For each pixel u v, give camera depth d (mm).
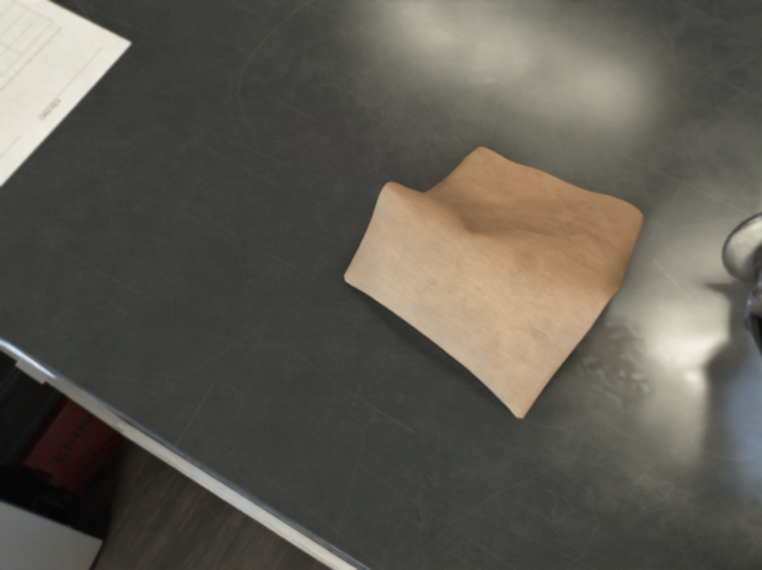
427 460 553
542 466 544
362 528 539
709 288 582
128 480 1652
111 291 629
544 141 644
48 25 746
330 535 539
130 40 729
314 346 594
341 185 647
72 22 744
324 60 698
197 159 671
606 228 576
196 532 1597
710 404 549
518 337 538
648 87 655
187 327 610
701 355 563
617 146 636
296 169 657
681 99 647
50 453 1472
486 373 554
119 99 704
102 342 613
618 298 586
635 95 653
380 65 690
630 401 555
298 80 693
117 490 1646
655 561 513
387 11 713
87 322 621
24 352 616
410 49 694
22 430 1382
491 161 629
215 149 673
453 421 562
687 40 669
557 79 667
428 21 704
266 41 713
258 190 653
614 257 558
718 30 670
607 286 529
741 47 661
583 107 653
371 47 699
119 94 706
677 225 604
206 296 619
